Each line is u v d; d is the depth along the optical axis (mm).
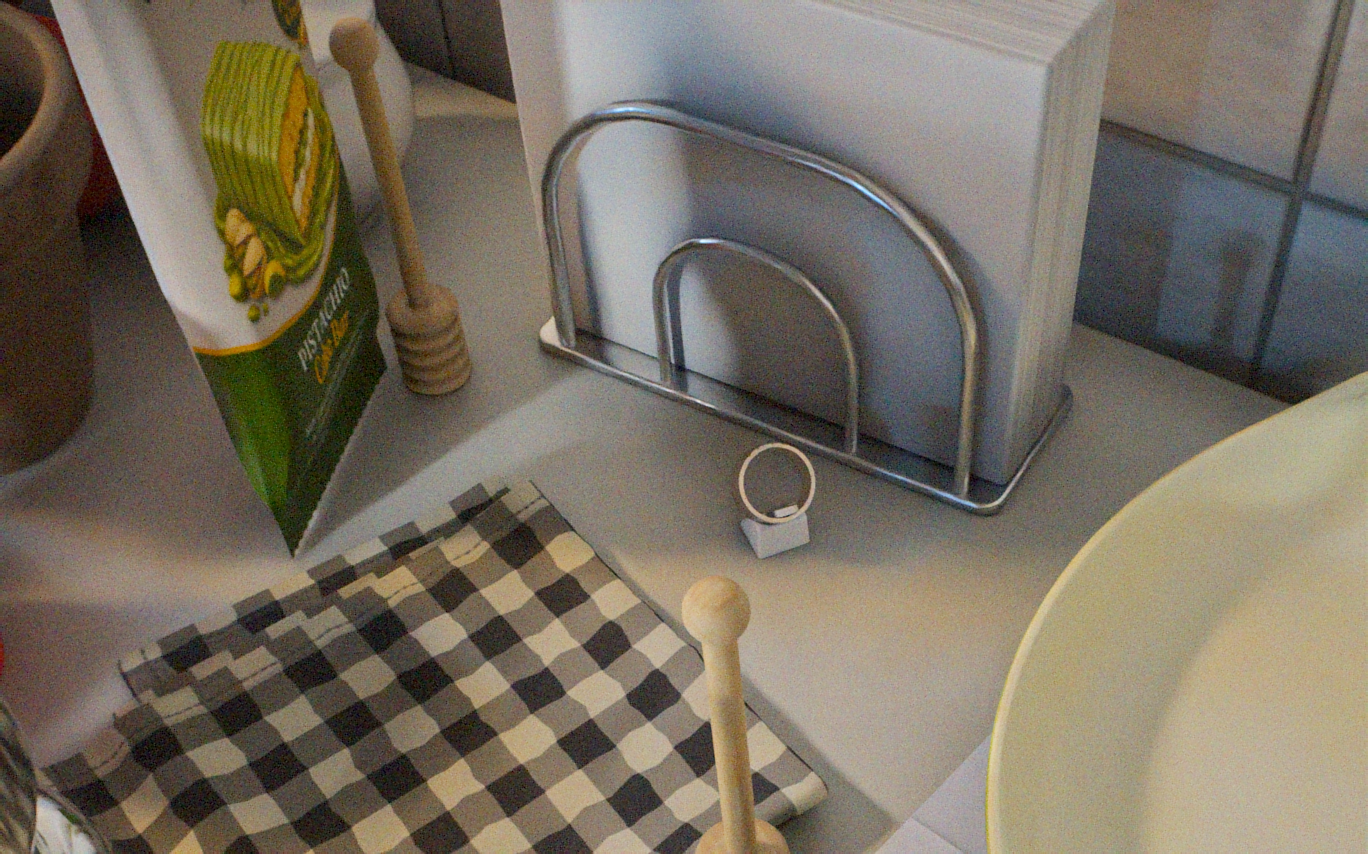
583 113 441
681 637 429
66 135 424
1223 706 412
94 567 462
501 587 446
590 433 485
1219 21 427
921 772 411
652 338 491
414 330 477
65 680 439
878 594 445
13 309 437
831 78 392
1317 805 394
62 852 338
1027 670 393
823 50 388
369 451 484
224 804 404
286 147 406
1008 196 390
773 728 421
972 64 370
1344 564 438
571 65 431
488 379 500
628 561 456
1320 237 452
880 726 420
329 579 454
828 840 401
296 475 444
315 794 409
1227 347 495
